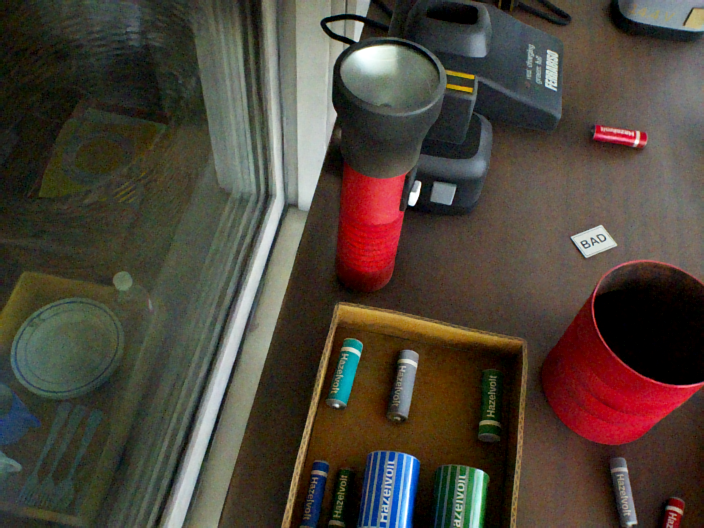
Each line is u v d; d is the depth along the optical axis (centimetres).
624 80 65.8
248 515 42.1
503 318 50.7
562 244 54.7
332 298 50.8
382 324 47.9
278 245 139.0
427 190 52.9
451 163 50.6
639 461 45.3
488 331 50.0
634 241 55.2
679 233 56.0
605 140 60.3
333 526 40.7
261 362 124.9
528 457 45.1
